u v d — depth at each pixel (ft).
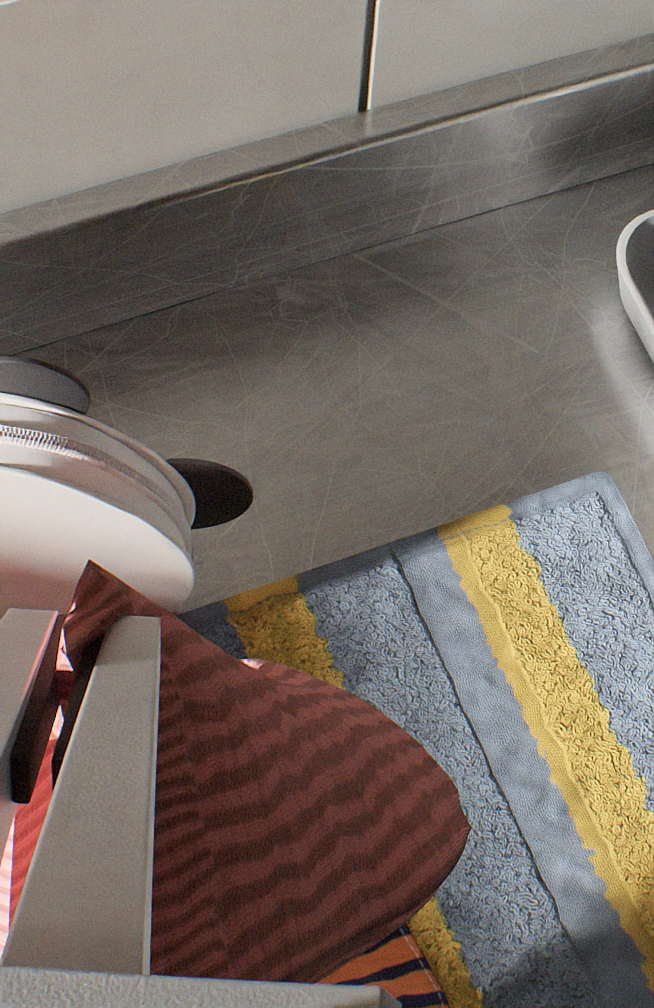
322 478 2.049
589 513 2.061
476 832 1.869
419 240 2.217
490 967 1.804
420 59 2.033
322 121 2.048
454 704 1.932
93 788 0.634
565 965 1.816
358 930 0.908
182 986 0.449
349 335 2.141
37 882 0.577
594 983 1.811
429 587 1.991
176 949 0.774
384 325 2.154
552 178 2.244
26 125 1.841
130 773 0.646
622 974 1.820
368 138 2.034
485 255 2.220
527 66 2.117
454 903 1.830
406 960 1.781
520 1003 1.791
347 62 1.983
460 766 1.900
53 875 0.581
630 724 1.949
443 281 2.194
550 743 1.926
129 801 0.629
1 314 1.989
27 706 0.695
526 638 1.979
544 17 2.066
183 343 2.104
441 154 2.105
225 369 2.096
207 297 2.137
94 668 0.717
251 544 1.999
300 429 2.074
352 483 2.052
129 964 0.542
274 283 2.159
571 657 1.976
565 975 1.811
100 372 2.071
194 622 1.932
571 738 1.932
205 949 0.790
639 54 2.145
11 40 1.734
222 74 1.911
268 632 1.939
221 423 2.063
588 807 1.899
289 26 1.895
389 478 2.061
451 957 1.803
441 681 1.942
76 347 2.082
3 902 0.762
